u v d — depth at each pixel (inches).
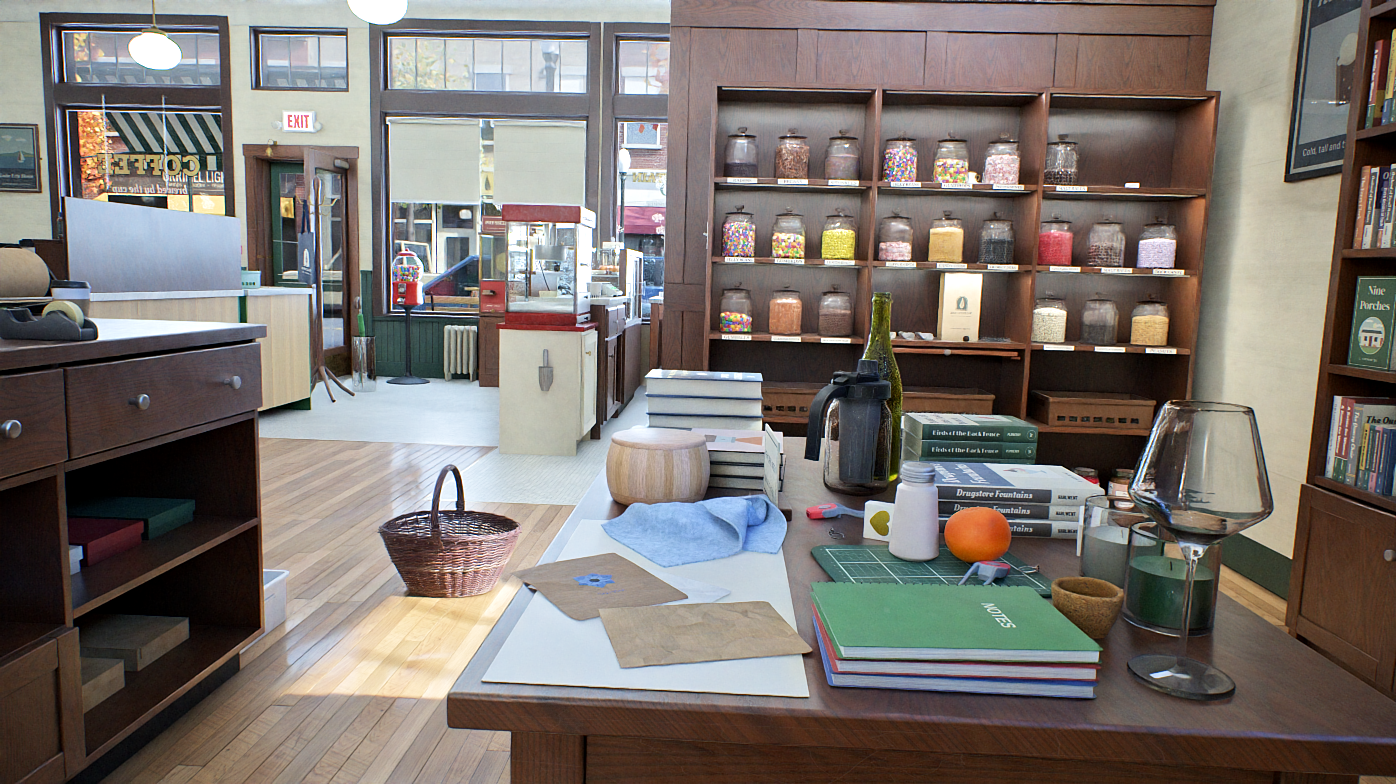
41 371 61.36
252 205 348.26
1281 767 26.01
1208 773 28.17
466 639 103.73
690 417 65.60
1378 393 100.12
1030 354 157.37
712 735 26.70
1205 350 148.57
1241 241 139.16
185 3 338.11
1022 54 152.23
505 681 27.72
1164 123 151.59
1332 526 97.51
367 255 349.52
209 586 93.08
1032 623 29.91
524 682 27.69
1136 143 152.20
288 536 141.19
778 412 149.80
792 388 149.08
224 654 86.83
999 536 39.42
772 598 35.61
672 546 41.27
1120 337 156.28
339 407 272.85
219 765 76.19
